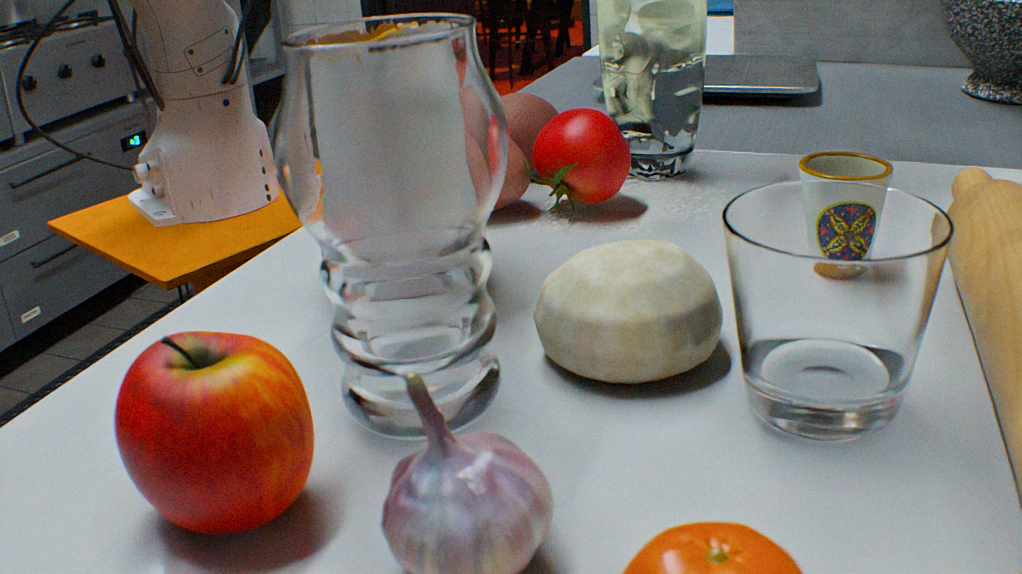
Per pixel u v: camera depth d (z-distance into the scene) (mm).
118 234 997
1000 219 383
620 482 321
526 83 5495
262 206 1039
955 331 402
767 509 300
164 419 276
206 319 476
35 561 294
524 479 268
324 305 481
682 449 337
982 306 344
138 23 2721
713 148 702
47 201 2417
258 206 1035
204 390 280
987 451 315
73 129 2502
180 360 297
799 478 314
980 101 805
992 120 740
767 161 662
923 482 303
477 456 271
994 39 759
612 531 297
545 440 350
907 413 344
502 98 649
